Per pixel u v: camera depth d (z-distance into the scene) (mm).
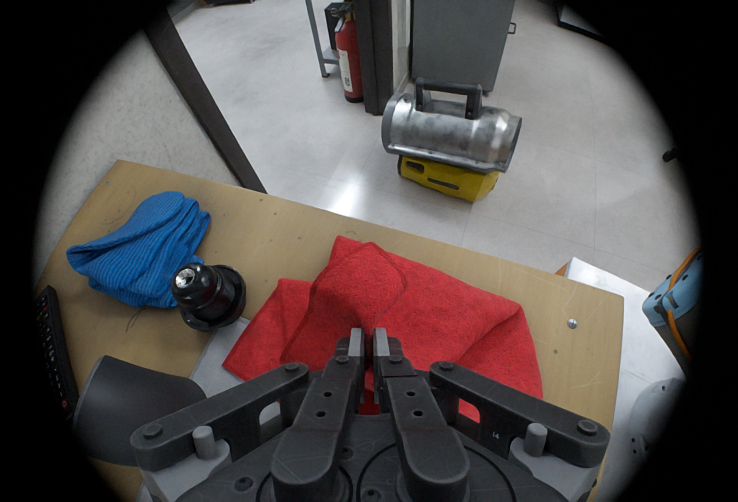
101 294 265
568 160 1277
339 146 1422
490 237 1146
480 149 944
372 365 147
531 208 1185
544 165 1274
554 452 69
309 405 76
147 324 247
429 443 58
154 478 61
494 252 1119
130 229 247
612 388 194
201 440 69
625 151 1280
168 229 251
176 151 457
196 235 276
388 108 1050
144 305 255
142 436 66
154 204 269
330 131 1473
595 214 1149
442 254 250
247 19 2204
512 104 1458
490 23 1155
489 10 1105
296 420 69
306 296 226
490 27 1171
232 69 1846
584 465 63
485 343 210
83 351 241
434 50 1367
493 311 204
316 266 256
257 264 262
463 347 196
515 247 1120
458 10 1155
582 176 1234
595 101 1442
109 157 355
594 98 1453
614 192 1187
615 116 1386
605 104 1429
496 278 237
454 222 1188
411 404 76
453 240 1155
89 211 316
